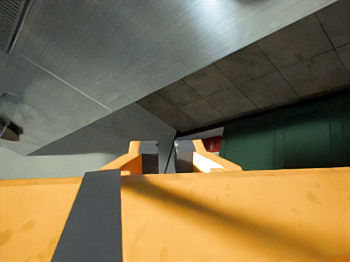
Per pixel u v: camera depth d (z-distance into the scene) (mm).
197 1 362
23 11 465
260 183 78
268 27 370
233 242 56
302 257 53
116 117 2255
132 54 500
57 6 440
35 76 680
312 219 63
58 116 893
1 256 52
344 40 1308
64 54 558
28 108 900
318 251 54
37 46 558
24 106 893
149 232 58
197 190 74
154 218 63
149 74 543
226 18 374
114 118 2238
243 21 372
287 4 333
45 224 60
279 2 333
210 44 426
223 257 52
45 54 577
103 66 560
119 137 2232
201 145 124
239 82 1801
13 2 423
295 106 1821
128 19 424
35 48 567
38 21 486
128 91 625
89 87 658
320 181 79
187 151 117
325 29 1282
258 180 79
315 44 1373
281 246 55
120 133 2248
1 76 733
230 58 1621
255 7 348
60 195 70
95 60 548
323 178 81
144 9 398
